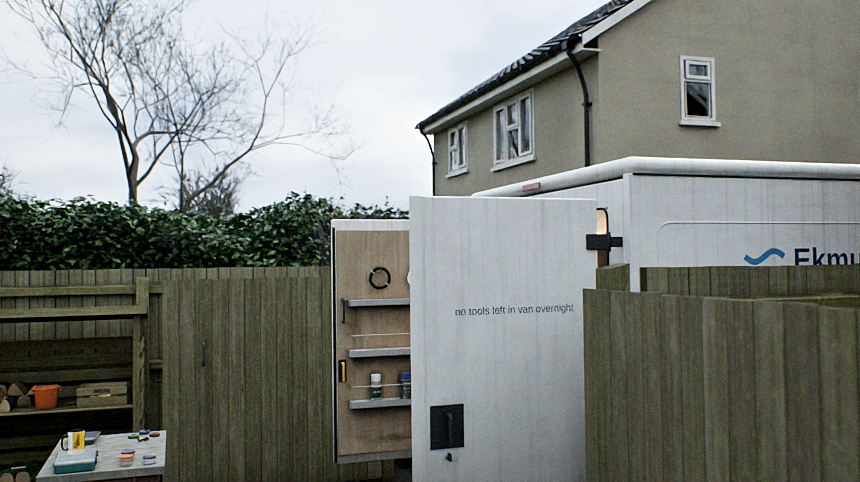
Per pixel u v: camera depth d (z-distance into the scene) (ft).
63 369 21.443
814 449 6.120
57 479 12.592
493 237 10.885
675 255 11.563
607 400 9.639
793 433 6.355
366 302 15.997
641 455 8.824
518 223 11.021
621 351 9.272
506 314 10.914
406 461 23.290
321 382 20.403
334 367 16.025
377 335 16.316
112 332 22.018
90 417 21.218
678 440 8.056
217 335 19.602
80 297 21.775
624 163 11.479
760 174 12.152
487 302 10.823
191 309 19.422
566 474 11.150
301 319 20.284
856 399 5.697
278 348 20.075
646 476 8.710
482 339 10.780
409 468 22.501
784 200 12.238
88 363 21.245
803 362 6.236
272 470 19.928
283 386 20.085
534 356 11.039
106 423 21.341
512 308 10.948
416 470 10.377
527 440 10.961
